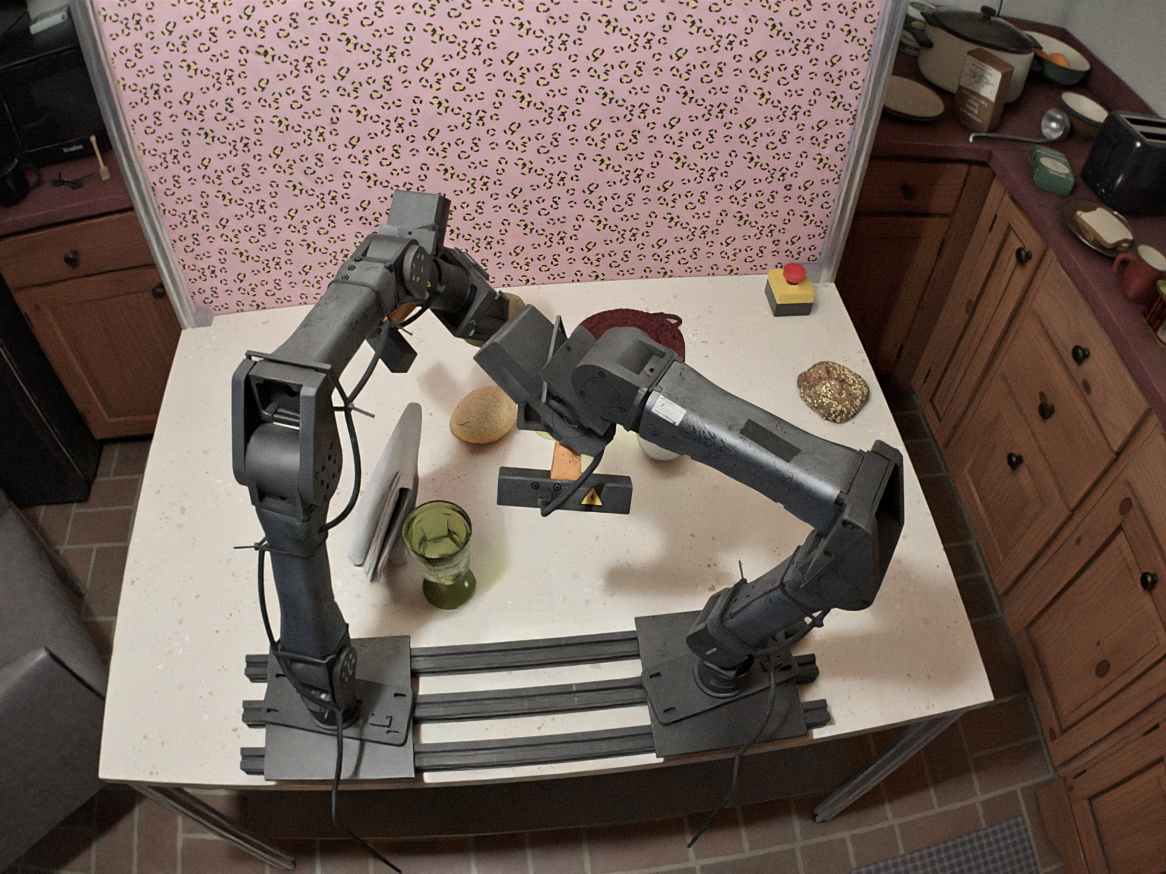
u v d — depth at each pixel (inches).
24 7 60.36
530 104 45.92
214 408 49.82
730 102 47.21
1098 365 55.35
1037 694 65.18
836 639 41.69
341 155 46.71
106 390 75.13
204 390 50.73
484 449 48.56
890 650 41.28
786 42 44.04
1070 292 57.89
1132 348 50.09
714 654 35.09
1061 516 61.73
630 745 36.87
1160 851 45.70
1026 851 61.24
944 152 65.03
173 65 39.43
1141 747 49.87
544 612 42.31
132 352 71.82
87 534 78.59
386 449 40.58
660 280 58.13
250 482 27.61
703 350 54.05
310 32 39.84
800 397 51.87
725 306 56.74
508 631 41.56
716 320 55.84
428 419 49.80
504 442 48.93
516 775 36.91
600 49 43.51
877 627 42.12
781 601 29.51
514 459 48.20
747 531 45.69
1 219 56.02
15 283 62.05
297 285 54.23
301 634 31.65
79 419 78.94
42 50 53.14
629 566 44.14
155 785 35.67
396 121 45.50
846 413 50.21
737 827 64.17
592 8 41.34
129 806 61.32
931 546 45.29
